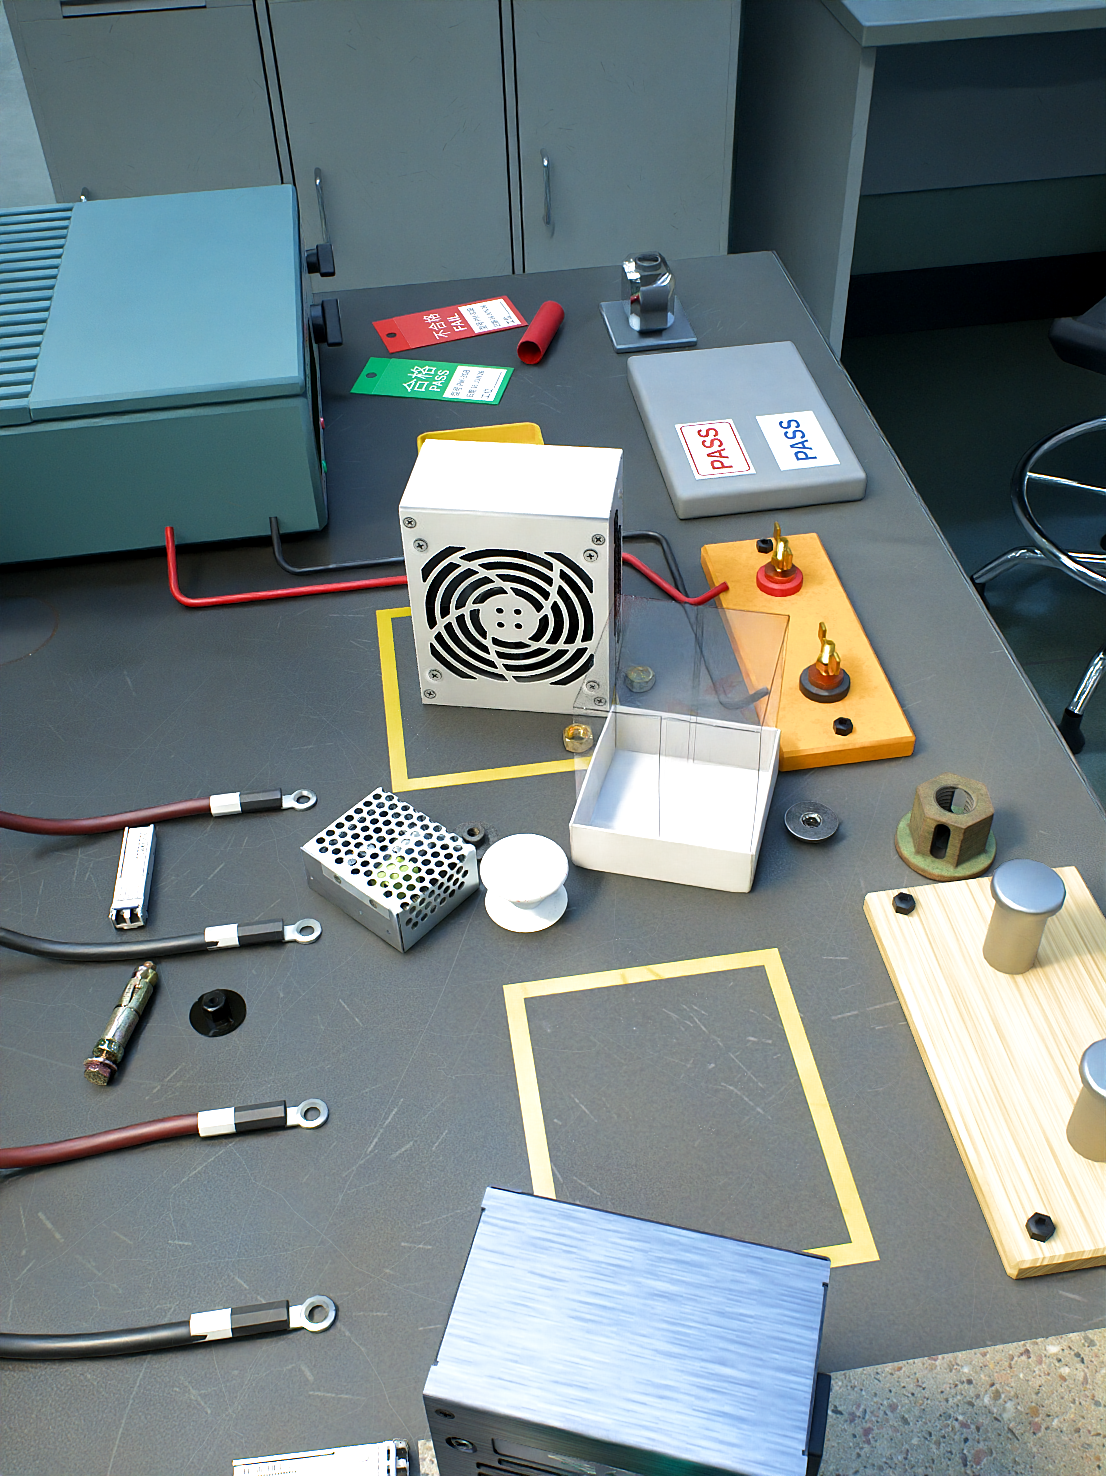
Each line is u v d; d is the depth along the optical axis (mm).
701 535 872
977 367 2586
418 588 713
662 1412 375
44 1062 609
